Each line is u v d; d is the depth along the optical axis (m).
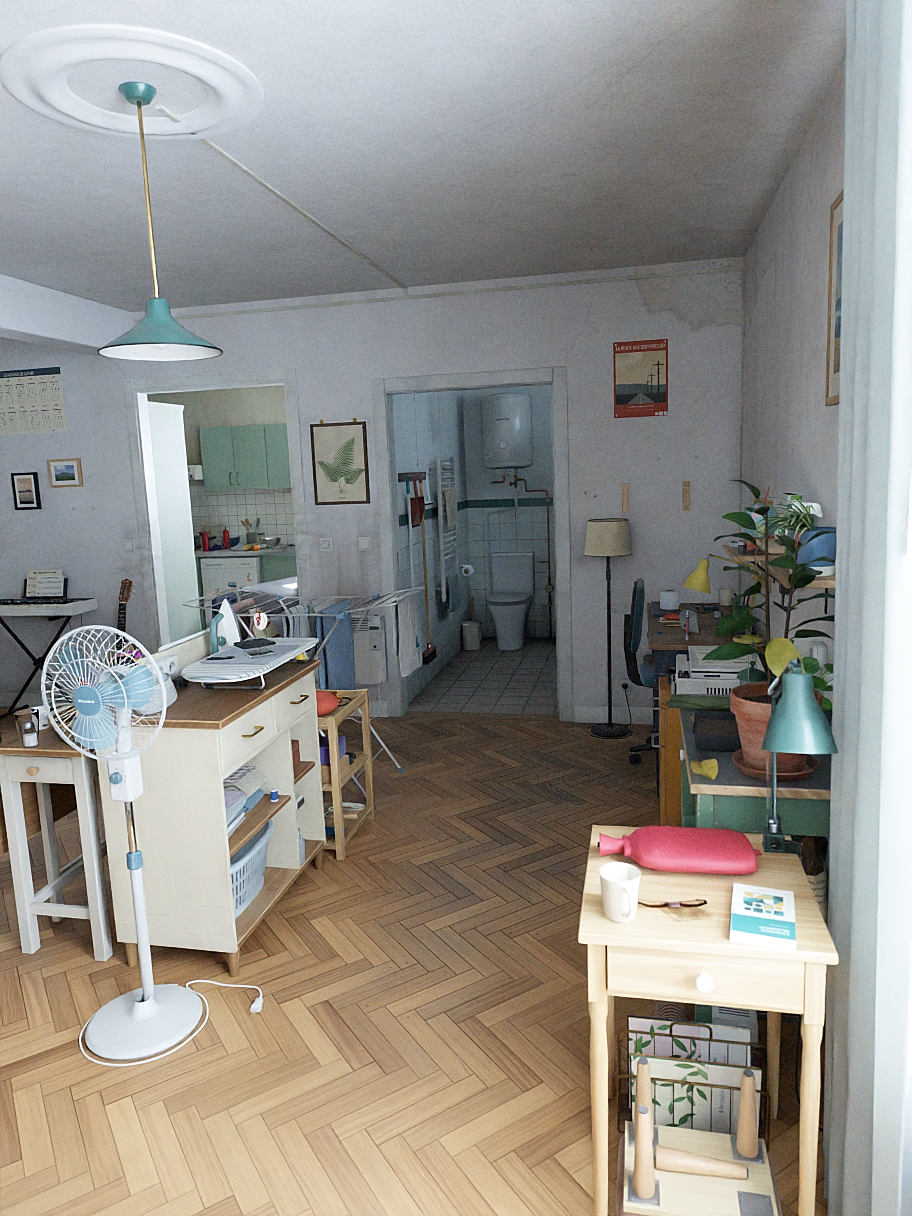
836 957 1.443
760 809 1.964
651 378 4.664
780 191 3.316
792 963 1.472
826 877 2.032
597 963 1.561
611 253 4.290
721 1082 1.857
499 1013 2.397
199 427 8.003
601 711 5.020
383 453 5.059
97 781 3.221
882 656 1.395
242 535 8.077
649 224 3.791
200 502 8.118
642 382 4.677
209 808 2.524
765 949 1.469
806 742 1.476
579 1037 2.284
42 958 2.770
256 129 2.579
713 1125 1.905
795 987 1.477
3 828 2.780
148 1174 1.890
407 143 2.738
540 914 2.917
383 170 2.975
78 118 2.391
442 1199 1.794
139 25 1.964
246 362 5.174
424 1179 1.847
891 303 1.312
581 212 3.568
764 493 3.790
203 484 8.089
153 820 2.575
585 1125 1.979
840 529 1.621
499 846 3.452
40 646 5.838
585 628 4.976
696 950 1.496
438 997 2.481
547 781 4.139
